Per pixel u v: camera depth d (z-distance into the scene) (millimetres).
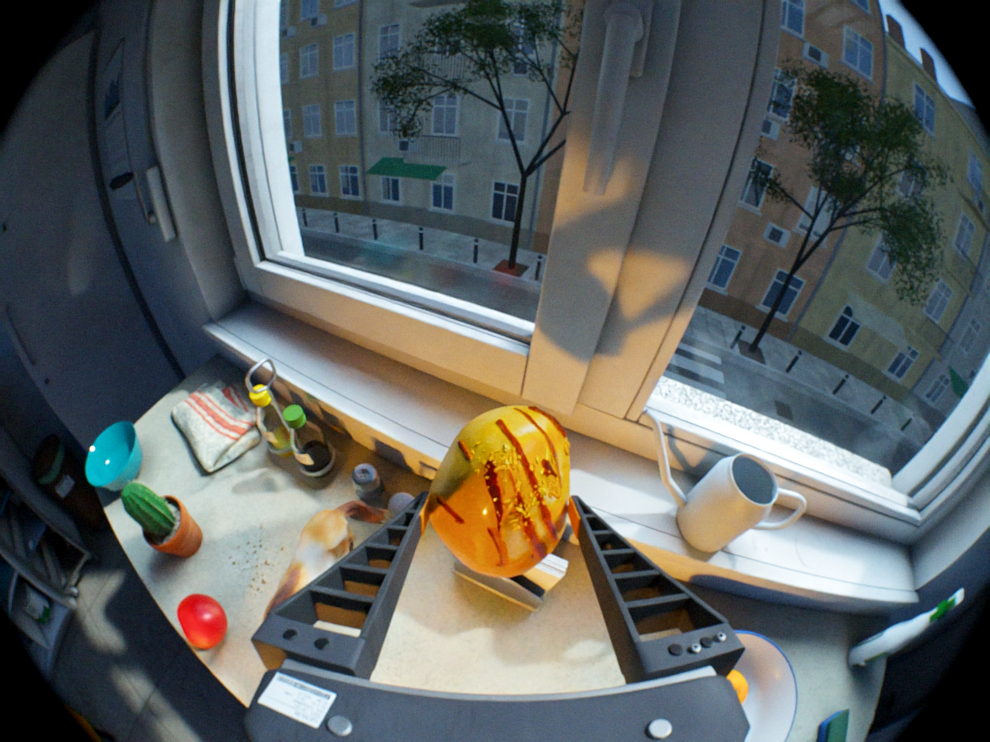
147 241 562
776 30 115
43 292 450
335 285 483
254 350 532
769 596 364
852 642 265
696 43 155
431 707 56
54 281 489
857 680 196
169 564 337
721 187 219
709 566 328
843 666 237
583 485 405
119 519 352
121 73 237
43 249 402
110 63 217
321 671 65
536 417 189
